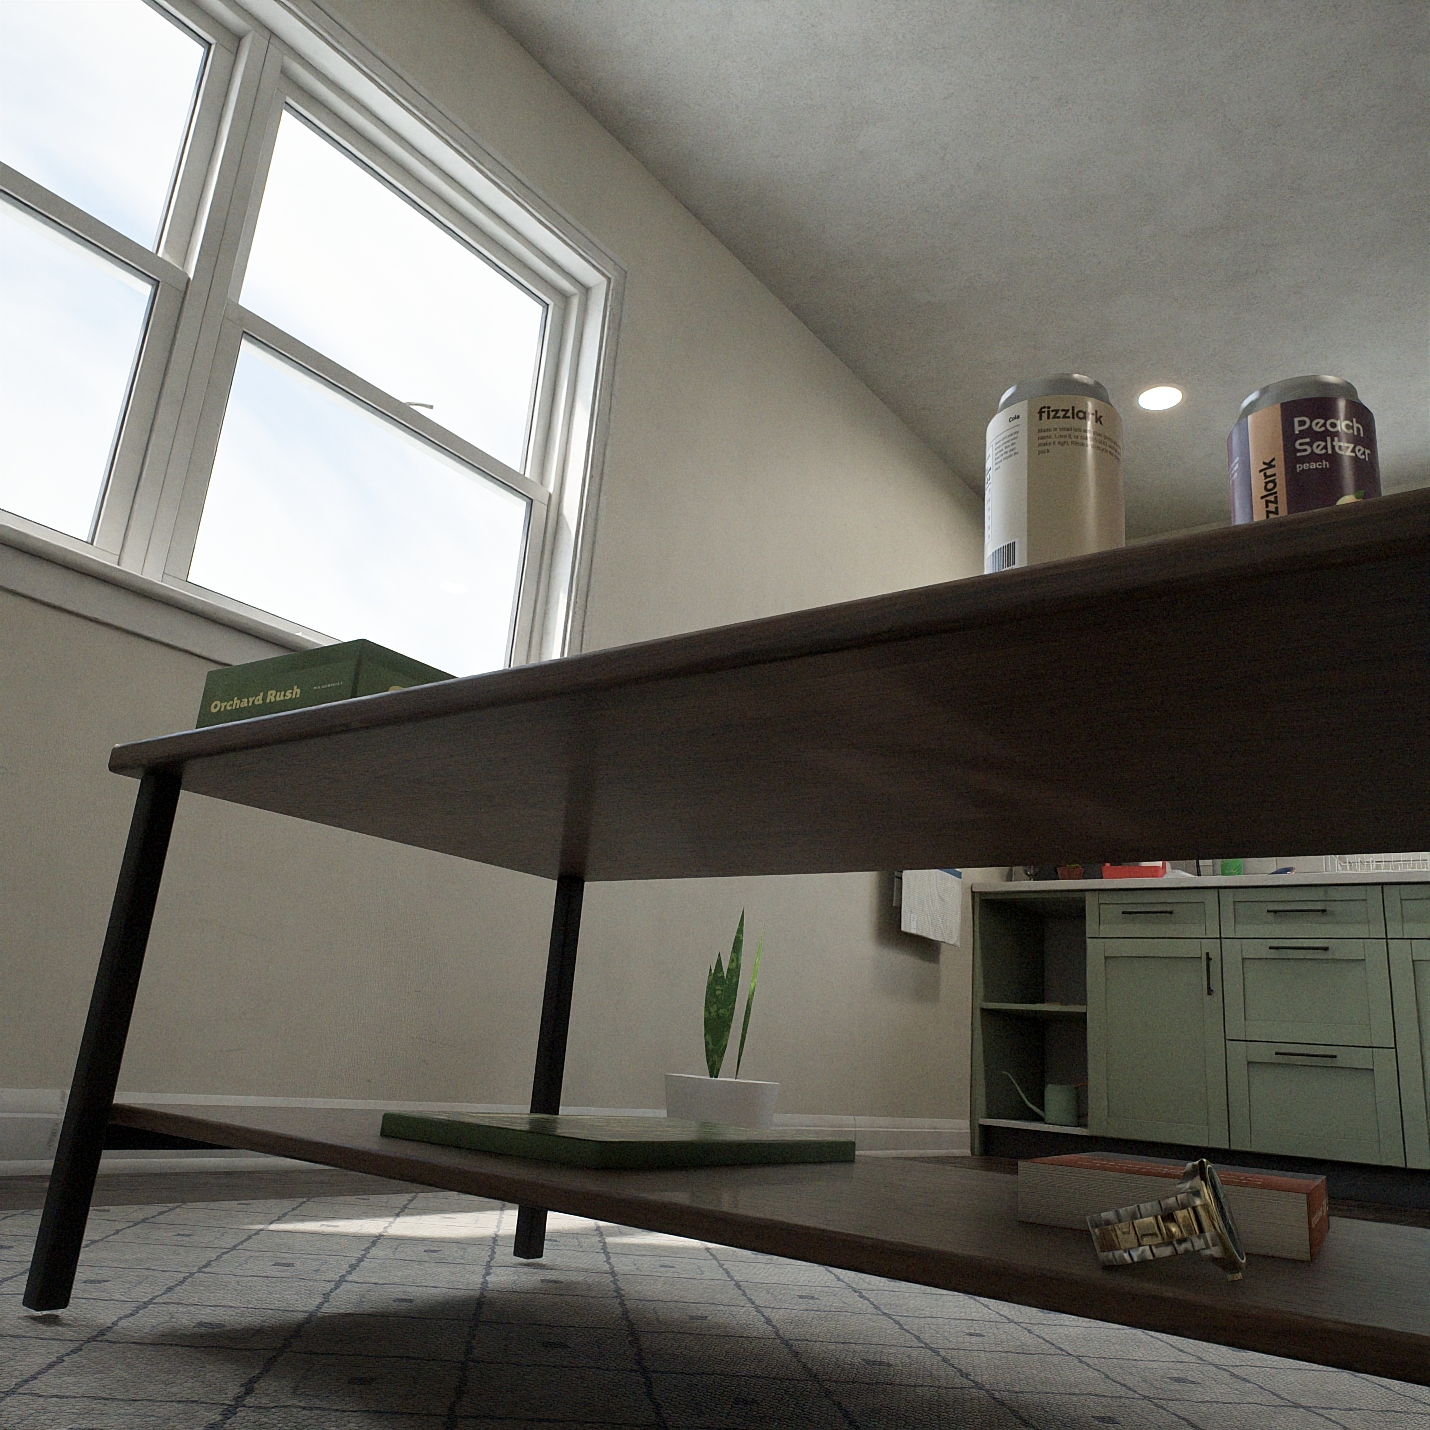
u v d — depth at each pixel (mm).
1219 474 4254
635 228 2960
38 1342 777
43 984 1646
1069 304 3407
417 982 2162
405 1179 671
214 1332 839
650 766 788
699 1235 543
